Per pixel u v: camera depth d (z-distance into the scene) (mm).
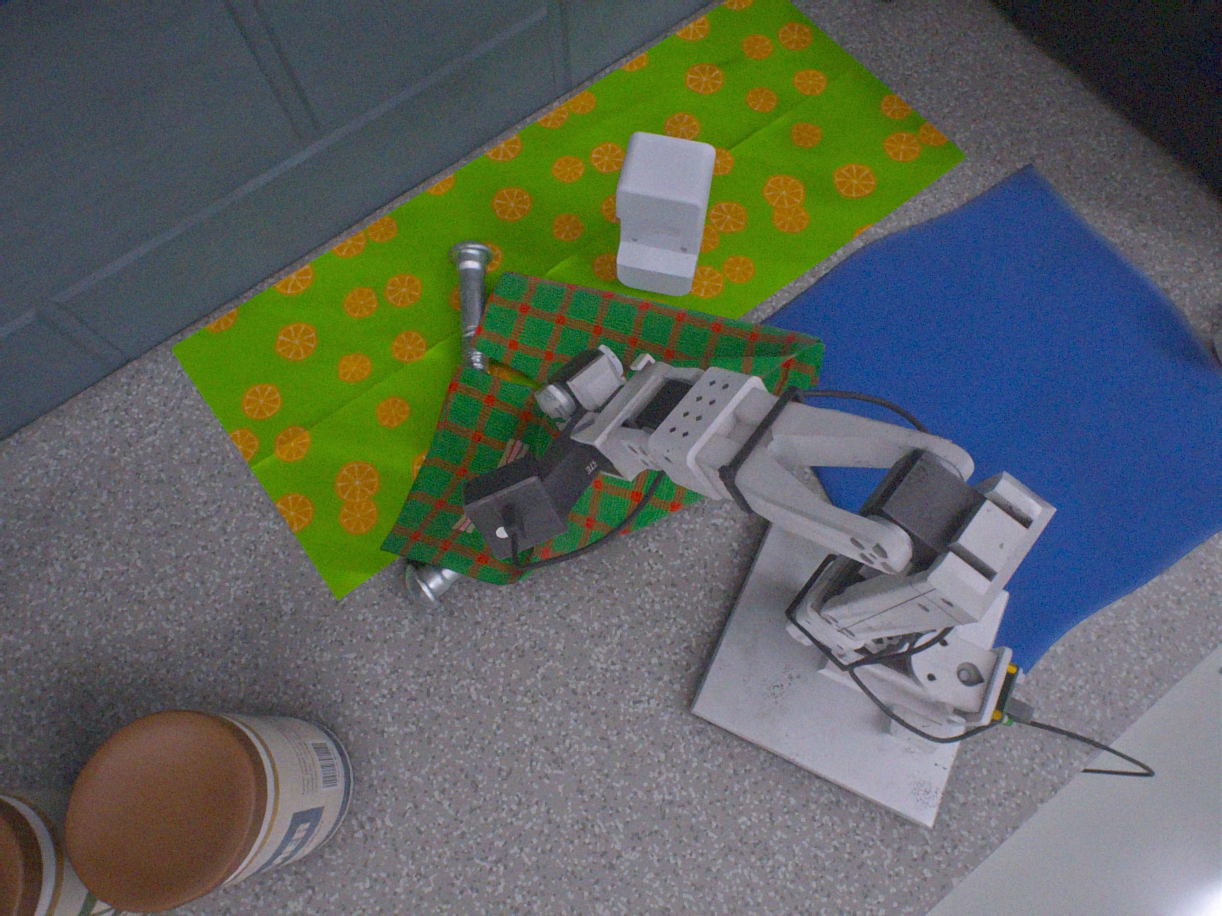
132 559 580
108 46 443
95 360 609
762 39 712
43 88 439
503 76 642
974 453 595
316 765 473
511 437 590
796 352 576
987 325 626
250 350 628
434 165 672
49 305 552
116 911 456
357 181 632
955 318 628
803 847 517
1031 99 690
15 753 541
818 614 433
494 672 553
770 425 363
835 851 517
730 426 382
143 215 538
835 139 680
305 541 581
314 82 540
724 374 393
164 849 382
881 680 509
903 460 317
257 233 610
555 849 519
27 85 433
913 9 721
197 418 612
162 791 390
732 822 522
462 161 679
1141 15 615
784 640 538
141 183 519
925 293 634
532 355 612
